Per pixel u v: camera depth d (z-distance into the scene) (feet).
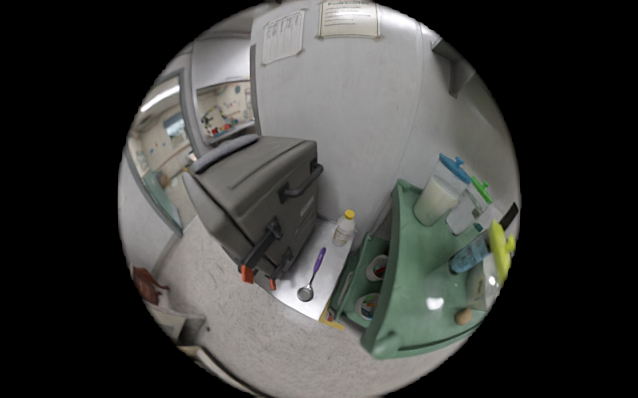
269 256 1.006
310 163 1.152
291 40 0.513
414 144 0.936
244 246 0.663
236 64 2.098
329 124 1.268
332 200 2.114
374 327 0.338
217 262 2.772
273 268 1.149
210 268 2.544
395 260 0.577
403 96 0.674
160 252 1.559
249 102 7.468
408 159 1.078
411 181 1.213
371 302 1.157
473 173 0.568
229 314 1.698
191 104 1.702
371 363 0.827
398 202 0.905
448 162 0.431
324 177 1.861
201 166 0.709
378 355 0.165
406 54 0.298
